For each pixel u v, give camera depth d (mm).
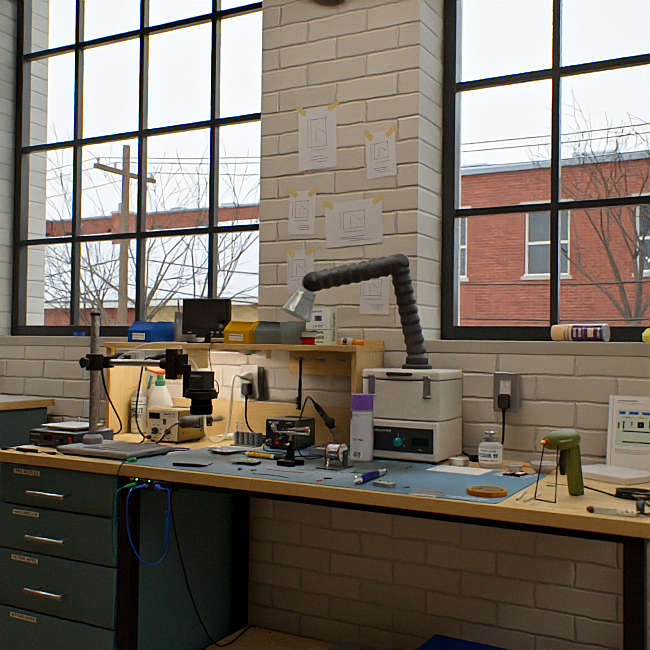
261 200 2850
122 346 2838
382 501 1831
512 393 2352
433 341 2525
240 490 2090
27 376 3389
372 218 2637
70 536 2327
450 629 2477
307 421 2572
